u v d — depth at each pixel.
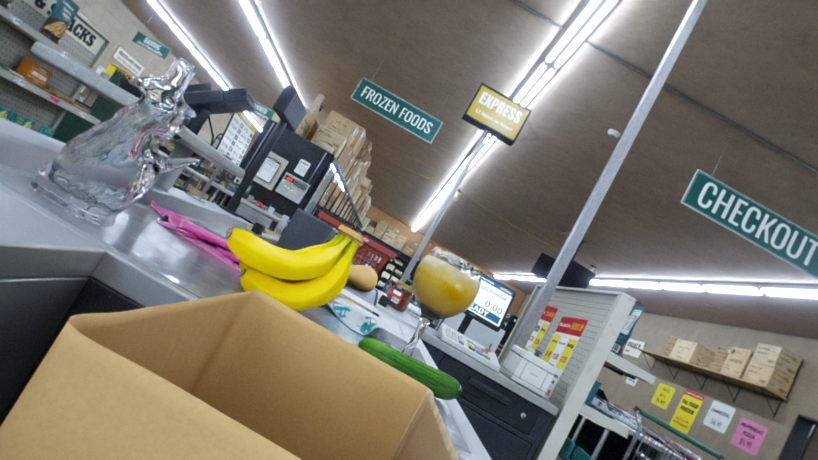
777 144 3.887
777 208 4.746
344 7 5.667
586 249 9.870
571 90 4.746
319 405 0.494
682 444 8.979
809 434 7.628
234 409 0.491
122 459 0.190
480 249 17.499
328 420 0.493
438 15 4.766
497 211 10.885
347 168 9.221
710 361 9.316
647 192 5.946
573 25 3.711
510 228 11.776
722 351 8.827
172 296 0.513
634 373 1.997
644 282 9.624
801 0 2.688
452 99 6.470
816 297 5.887
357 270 2.170
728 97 3.690
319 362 0.498
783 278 6.161
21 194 0.538
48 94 2.637
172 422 0.192
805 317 6.988
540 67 4.476
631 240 7.898
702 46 3.364
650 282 9.403
